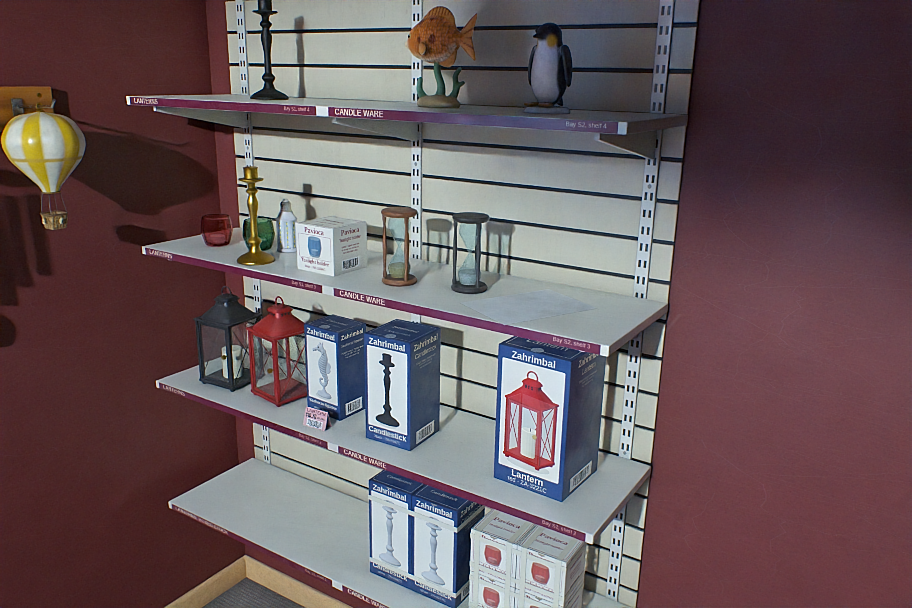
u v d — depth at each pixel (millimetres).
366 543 1879
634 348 1523
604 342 1236
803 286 1334
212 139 2059
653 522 1608
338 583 1733
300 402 1830
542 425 1408
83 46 1717
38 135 1506
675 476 1555
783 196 1318
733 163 1350
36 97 1631
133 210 1895
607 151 1461
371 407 1629
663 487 1576
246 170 1644
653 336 1499
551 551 1518
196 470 2215
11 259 1666
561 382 1362
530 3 1476
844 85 1228
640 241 1463
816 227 1301
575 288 1546
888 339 1281
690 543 1573
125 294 1918
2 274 1655
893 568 1364
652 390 1528
